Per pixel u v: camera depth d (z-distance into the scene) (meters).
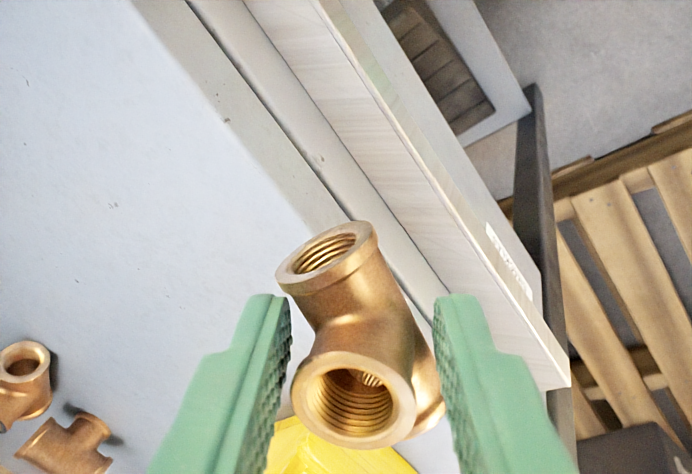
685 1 0.815
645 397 1.136
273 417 0.102
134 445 0.346
